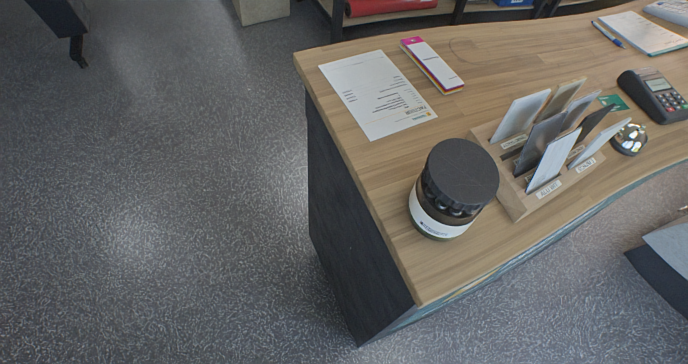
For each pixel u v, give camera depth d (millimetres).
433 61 718
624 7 1014
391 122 649
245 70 2028
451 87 683
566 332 1364
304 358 1292
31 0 1779
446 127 654
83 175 1615
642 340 1360
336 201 845
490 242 544
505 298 1446
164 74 2000
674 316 1428
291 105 1905
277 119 1852
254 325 1343
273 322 1356
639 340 1359
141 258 1433
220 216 1566
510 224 562
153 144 1736
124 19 2317
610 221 1674
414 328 1374
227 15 2325
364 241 730
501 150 574
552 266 1528
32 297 1291
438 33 807
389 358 1308
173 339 1276
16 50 2078
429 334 1362
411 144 628
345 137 626
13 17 2252
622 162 655
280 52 2121
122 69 2024
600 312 1414
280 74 2021
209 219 1555
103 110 1842
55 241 1423
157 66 2037
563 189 580
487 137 585
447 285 506
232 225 1549
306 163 1729
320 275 1467
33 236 1426
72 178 1601
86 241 1440
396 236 541
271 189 1649
